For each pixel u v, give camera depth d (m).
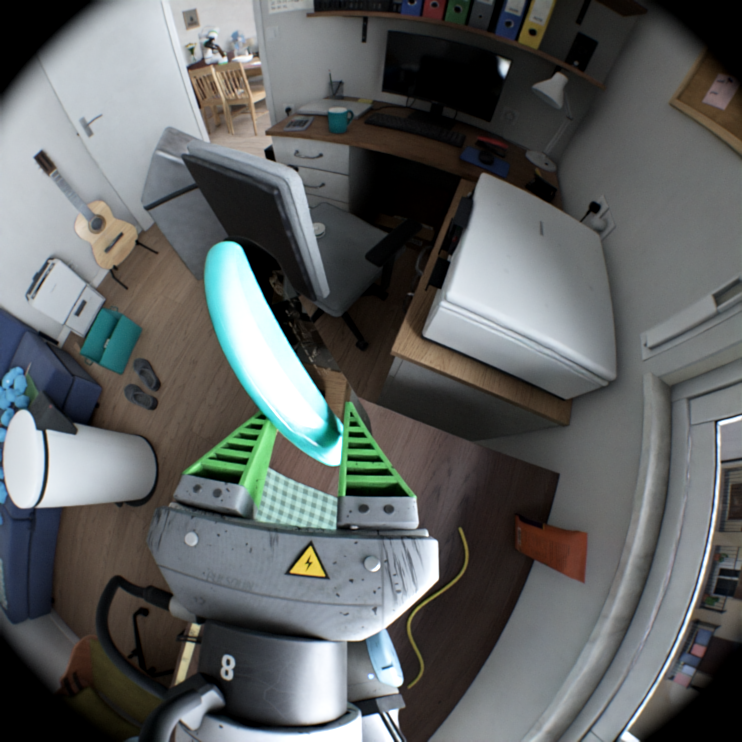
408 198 1.471
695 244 0.223
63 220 0.834
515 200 0.480
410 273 1.493
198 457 1.062
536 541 0.323
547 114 0.755
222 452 0.116
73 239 0.974
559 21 0.327
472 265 0.393
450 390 0.599
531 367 0.444
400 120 0.865
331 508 0.409
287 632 0.056
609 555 0.245
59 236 0.855
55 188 0.665
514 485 0.442
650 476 0.234
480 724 0.183
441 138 0.842
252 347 0.123
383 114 0.878
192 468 0.103
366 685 0.152
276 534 0.084
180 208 0.908
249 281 0.144
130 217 1.369
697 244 0.219
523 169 0.851
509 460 0.458
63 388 0.779
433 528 0.409
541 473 0.452
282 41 0.722
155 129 1.048
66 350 1.139
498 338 0.413
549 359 0.398
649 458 0.244
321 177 1.030
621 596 0.176
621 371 0.384
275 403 0.127
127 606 0.695
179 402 1.138
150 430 1.070
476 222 0.433
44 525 0.607
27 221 0.575
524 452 0.630
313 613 0.062
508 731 0.135
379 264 0.679
